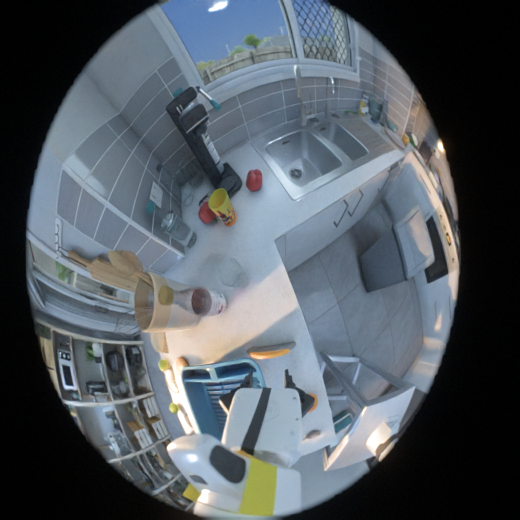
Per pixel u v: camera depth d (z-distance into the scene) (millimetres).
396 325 556
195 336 453
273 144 648
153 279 298
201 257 551
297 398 111
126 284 486
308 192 464
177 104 278
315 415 218
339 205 509
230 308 443
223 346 408
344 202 478
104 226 248
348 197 481
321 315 1014
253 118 602
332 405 633
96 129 125
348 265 1031
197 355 426
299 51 255
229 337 412
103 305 738
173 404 456
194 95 285
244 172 619
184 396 378
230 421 90
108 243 298
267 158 597
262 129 676
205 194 670
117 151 257
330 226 684
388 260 529
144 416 931
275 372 327
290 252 723
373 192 573
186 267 566
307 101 536
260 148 641
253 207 534
